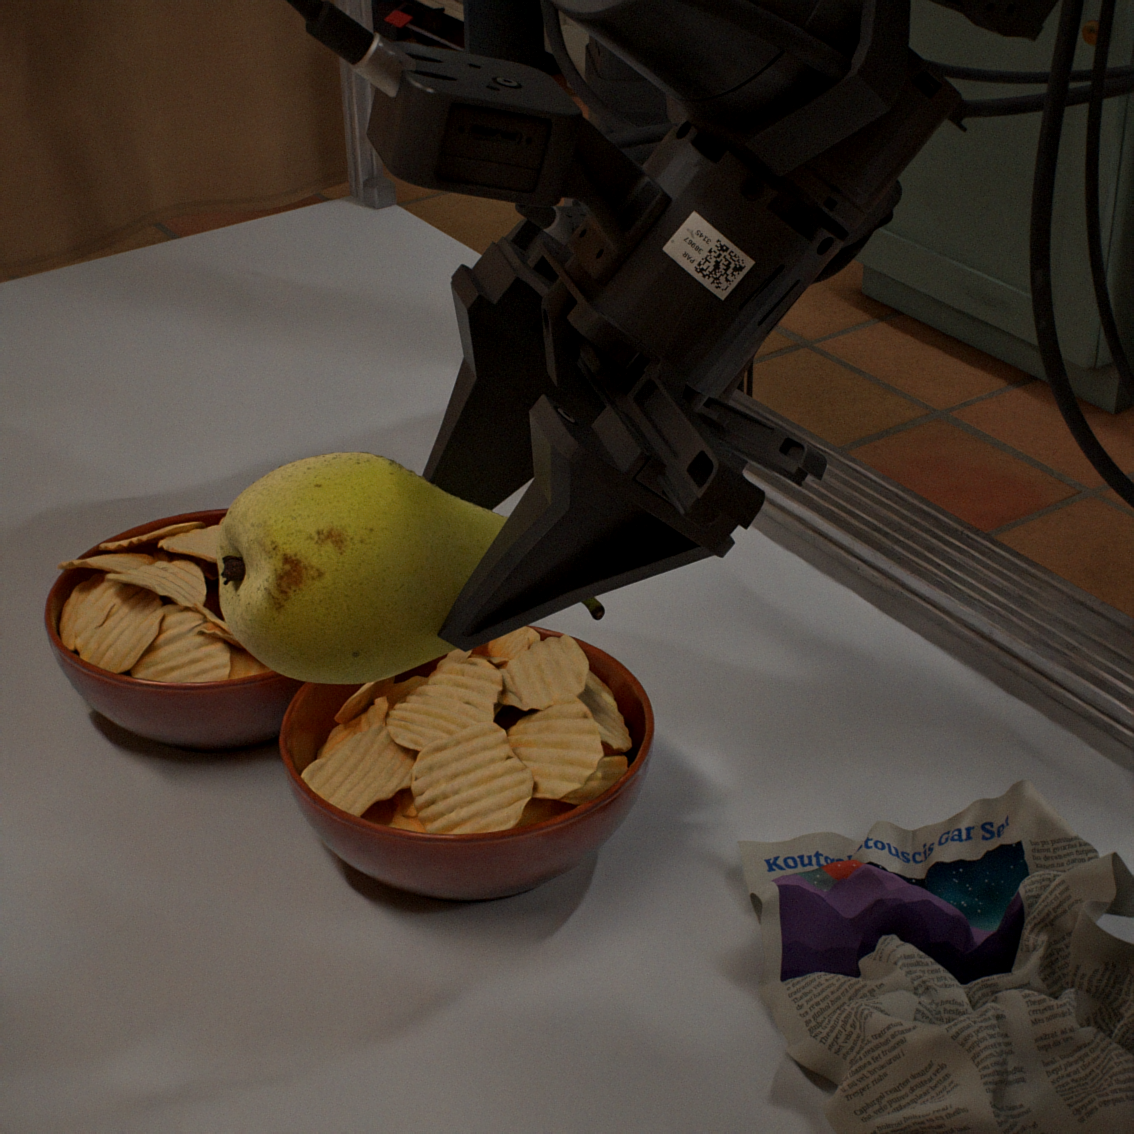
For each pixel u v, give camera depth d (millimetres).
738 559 1128
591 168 568
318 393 1309
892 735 989
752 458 857
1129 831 924
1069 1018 776
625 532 586
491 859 842
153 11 1484
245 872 912
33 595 1112
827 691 1021
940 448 3060
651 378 572
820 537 1130
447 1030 827
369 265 1480
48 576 1128
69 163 1469
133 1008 841
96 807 954
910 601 1080
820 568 1118
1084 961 808
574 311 567
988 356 3317
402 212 1564
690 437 550
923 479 2982
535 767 859
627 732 914
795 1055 790
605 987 846
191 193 1560
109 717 966
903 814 937
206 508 1188
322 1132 783
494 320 623
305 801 866
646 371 575
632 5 510
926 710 1005
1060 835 869
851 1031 787
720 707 1011
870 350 3345
